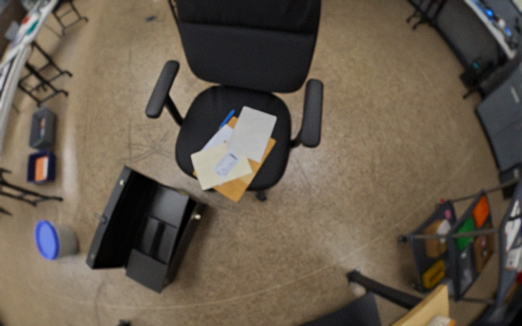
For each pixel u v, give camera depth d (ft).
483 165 3.646
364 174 4.090
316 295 2.979
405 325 0.879
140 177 3.290
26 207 3.645
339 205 3.839
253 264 3.401
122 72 5.705
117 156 4.496
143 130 4.793
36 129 4.613
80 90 5.528
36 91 5.764
